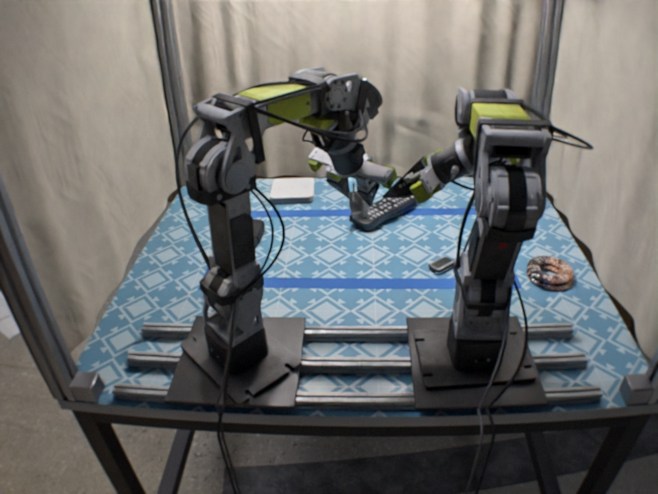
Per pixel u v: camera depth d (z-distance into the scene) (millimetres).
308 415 765
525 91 1302
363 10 1223
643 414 757
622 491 1309
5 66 665
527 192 561
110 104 1044
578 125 1134
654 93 776
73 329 889
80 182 913
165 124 1347
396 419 759
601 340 862
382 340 894
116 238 1073
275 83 704
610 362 815
